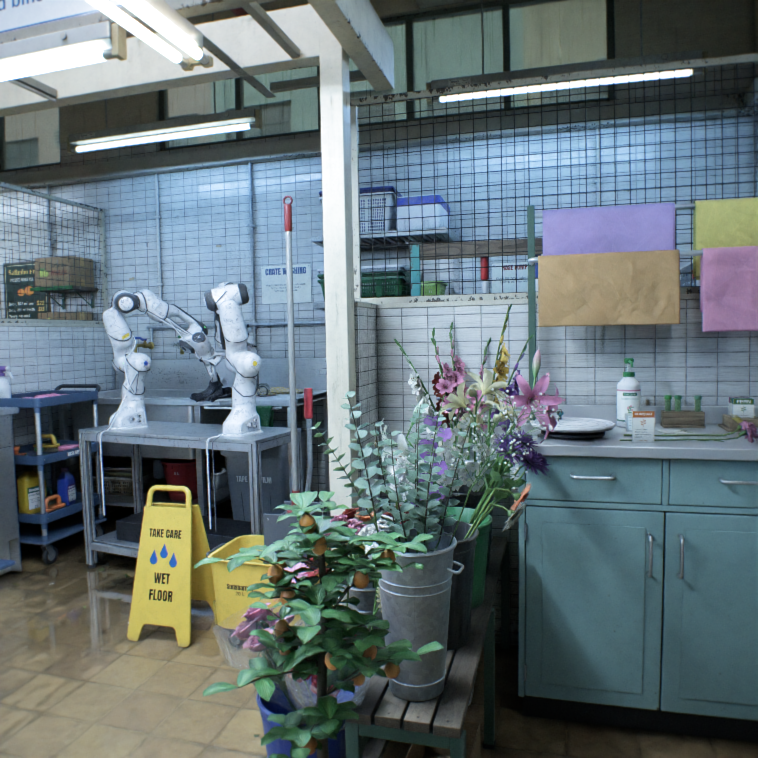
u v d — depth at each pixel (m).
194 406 3.546
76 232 4.408
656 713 1.810
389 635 1.282
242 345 3.002
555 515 1.806
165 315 3.268
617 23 3.380
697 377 2.135
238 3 1.745
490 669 1.748
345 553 1.032
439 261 3.730
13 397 3.492
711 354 2.118
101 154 4.312
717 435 1.843
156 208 4.196
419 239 3.608
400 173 3.759
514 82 2.269
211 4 1.745
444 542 1.351
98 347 4.228
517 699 2.006
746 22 3.209
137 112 4.215
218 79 2.264
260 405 3.385
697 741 1.758
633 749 1.737
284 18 2.117
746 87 3.231
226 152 3.974
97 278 4.384
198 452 3.558
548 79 2.236
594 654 1.797
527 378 2.289
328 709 0.963
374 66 2.188
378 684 1.339
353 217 2.466
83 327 4.090
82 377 4.081
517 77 2.941
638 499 1.741
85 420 3.808
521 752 1.743
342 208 2.104
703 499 1.696
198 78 2.249
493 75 2.970
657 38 3.331
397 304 2.399
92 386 3.710
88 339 4.135
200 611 2.719
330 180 2.108
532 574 1.834
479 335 2.326
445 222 3.489
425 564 1.232
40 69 1.912
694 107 3.239
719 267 1.945
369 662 0.922
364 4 2.017
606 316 2.039
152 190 4.221
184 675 2.190
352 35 1.954
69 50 1.885
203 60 1.891
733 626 1.691
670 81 3.329
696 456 1.673
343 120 2.087
